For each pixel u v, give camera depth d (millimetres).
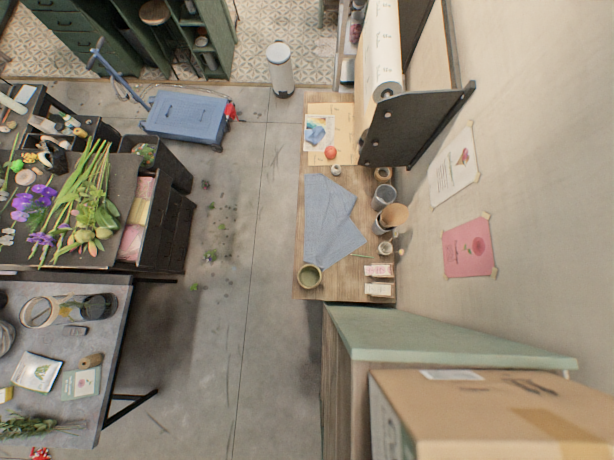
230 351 2057
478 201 706
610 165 388
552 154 486
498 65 645
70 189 1457
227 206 2384
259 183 2443
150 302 2161
